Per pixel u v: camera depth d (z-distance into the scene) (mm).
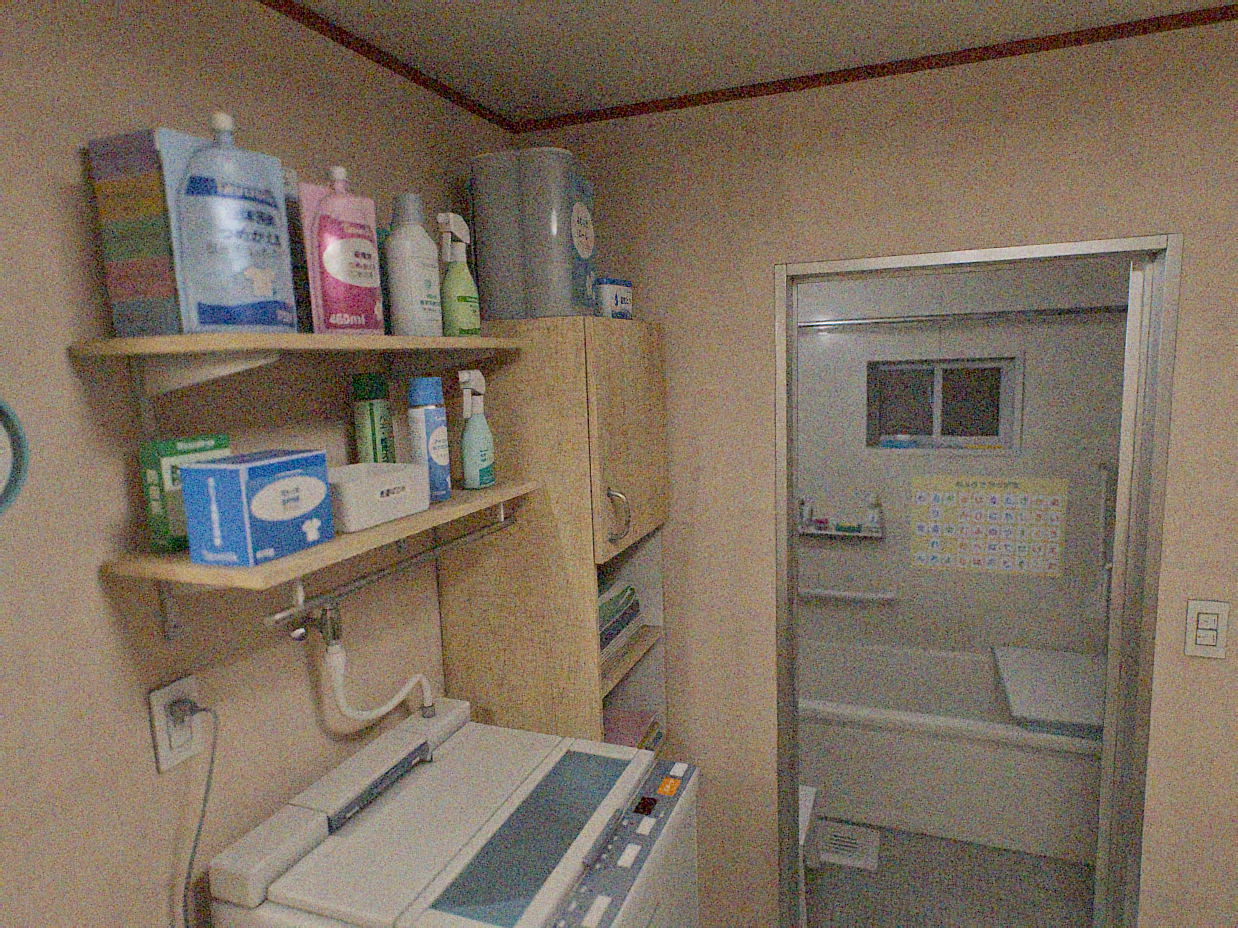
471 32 1433
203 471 941
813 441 3527
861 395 3411
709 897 2127
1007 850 2781
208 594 1169
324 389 1384
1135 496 1694
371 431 1391
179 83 1109
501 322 1562
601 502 1552
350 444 1450
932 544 3409
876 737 2888
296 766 1343
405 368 1516
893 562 3482
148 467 1018
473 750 1477
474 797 1318
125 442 1044
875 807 2934
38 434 942
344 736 1453
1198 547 1595
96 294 1004
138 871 1077
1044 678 3013
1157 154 1521
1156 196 1531
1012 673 3068
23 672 933
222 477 934
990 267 1726
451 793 1333
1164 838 1701
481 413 1467
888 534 3471
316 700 1383
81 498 991
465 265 1421
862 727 2905
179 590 1087
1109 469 3126
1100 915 1896
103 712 1025
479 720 1732
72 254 975
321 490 1055
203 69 1145
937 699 3419
